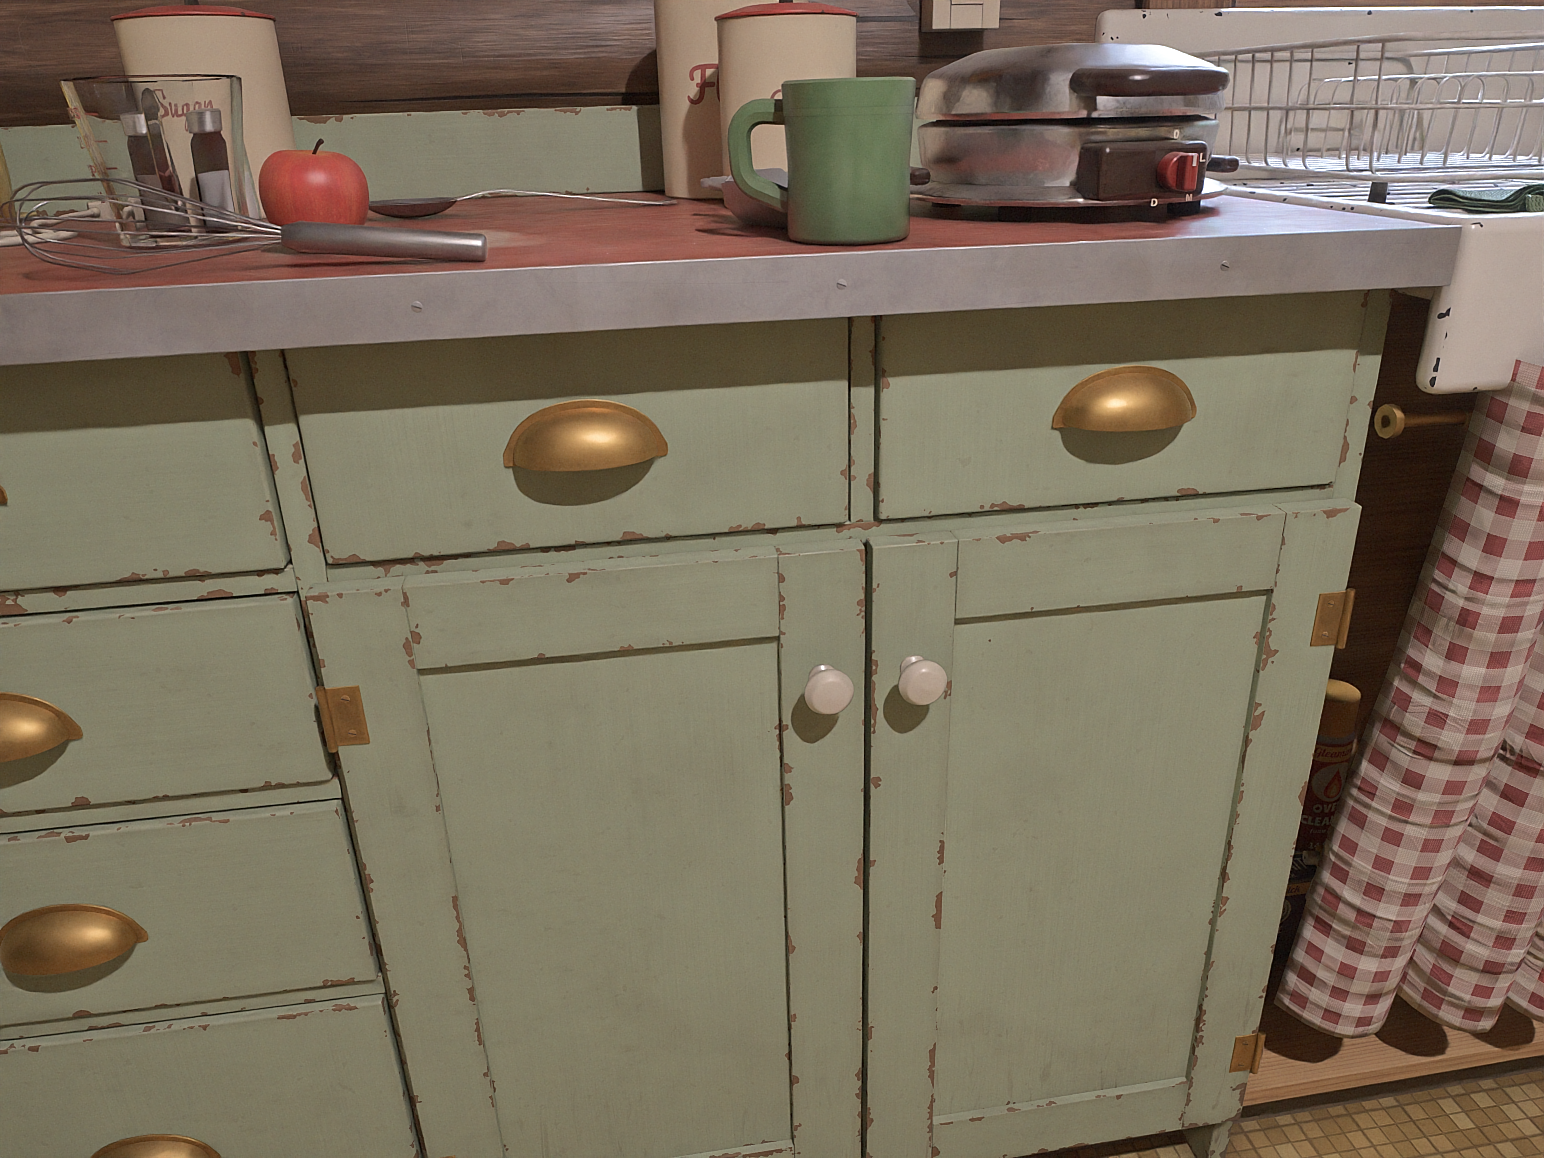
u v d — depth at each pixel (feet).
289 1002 2.744
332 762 2.515
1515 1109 3.767
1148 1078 3.288
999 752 2.734
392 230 2.075
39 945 2.468
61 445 2.128
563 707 2.495
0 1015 2.606
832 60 2.853
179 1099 2.784
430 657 2.370
